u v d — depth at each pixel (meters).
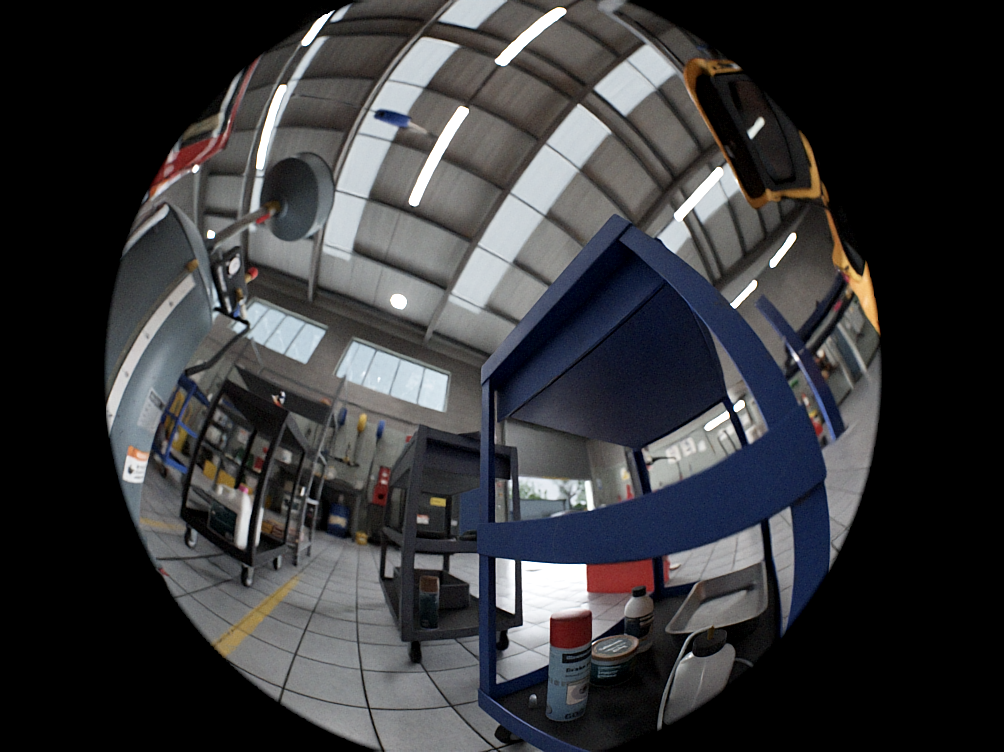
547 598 0.932
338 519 2.592
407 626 0.320
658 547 0.103
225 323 2.832
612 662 0.114
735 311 0.103
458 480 0.895
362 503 3.327
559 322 0.381
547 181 3.745
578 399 0.429
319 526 2.360
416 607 0.525
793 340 0.951
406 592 0.395
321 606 0.401
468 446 0.802
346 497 3.212
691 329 0.276
